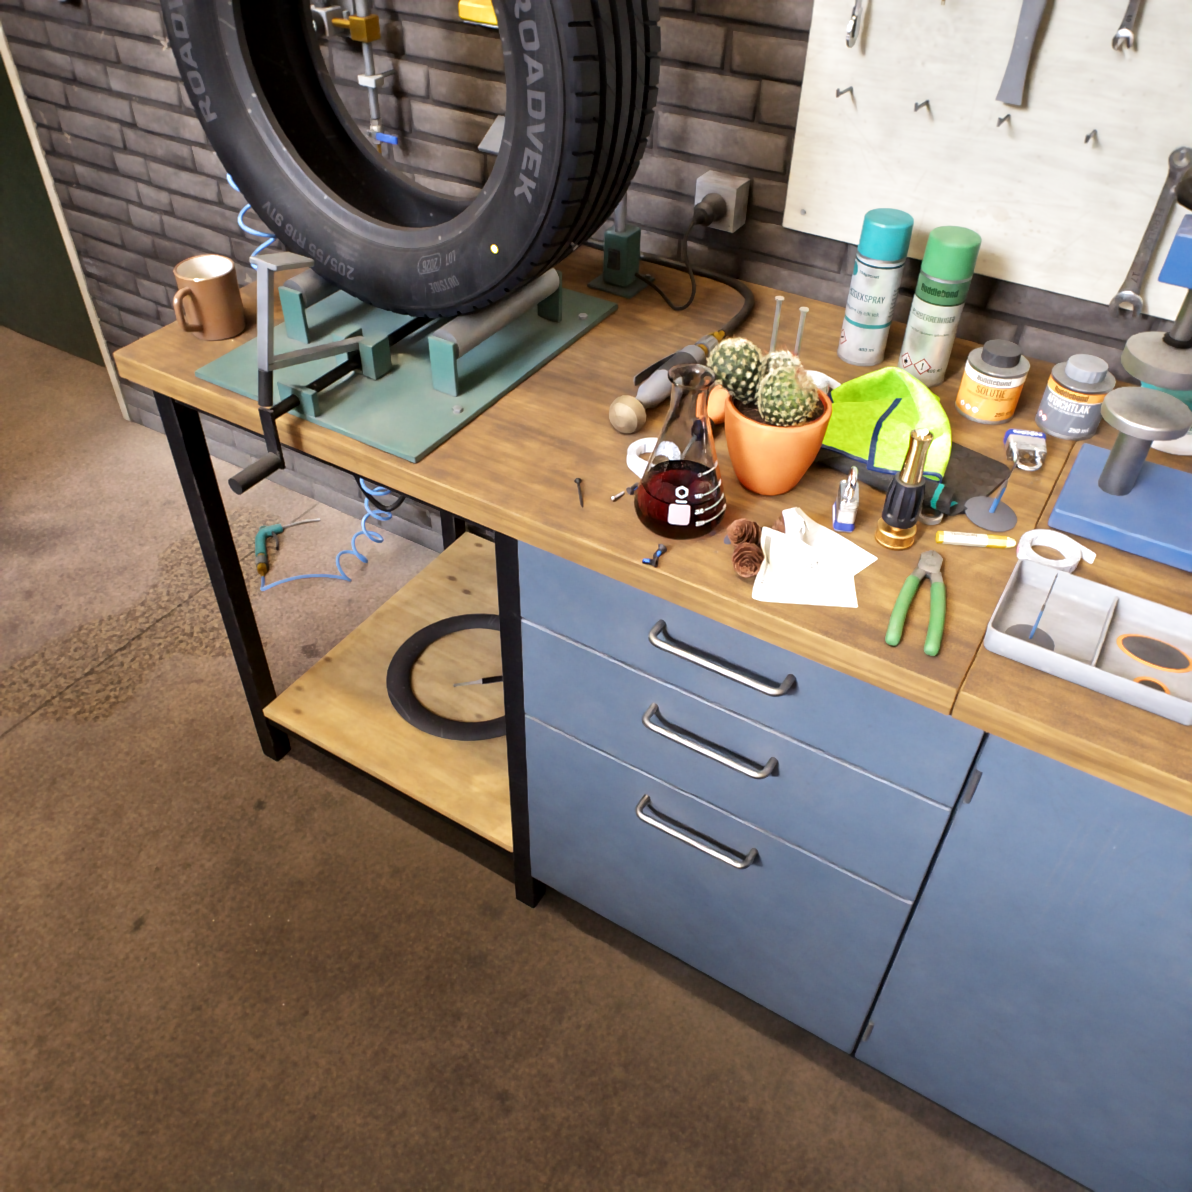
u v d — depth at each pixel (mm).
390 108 1829
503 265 1212
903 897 1235
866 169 1433
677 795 1356
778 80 1452
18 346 3261
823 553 1125
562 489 1211
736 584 1089
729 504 1194
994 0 1240
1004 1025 1265
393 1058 1603
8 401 3017
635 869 1520
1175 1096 1172
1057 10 1212
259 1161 1490
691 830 1385
